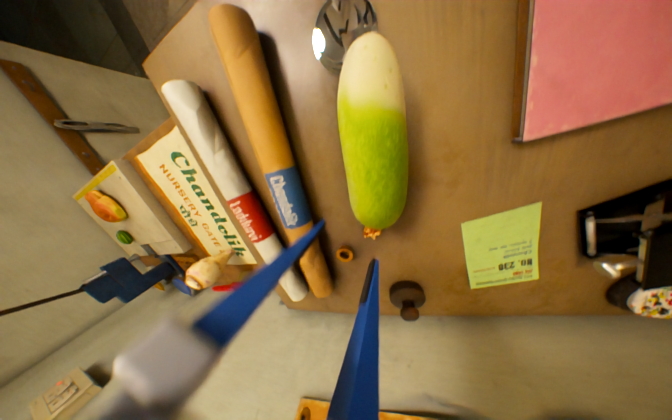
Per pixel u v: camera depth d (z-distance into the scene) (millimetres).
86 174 694
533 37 113
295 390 286
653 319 219
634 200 147
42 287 549
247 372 335
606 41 103
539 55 116
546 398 192
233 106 215
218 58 189
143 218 512
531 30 112
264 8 156
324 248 302
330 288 307
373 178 142
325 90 182
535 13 107
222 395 303
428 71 152
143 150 405
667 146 130
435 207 218
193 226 511
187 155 372
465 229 221
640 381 176
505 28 124
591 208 167
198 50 189
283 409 263
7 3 1039
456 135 173
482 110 156
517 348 248
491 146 169
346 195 241
